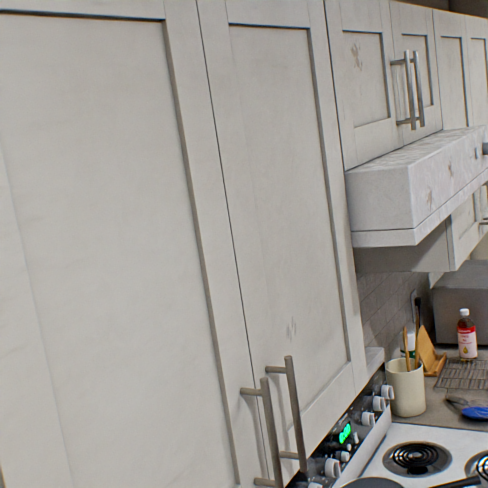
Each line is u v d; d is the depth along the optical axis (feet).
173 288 2.576
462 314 8.185
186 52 2.658
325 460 5.587
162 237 2.527
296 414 3.091
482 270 9.144
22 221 1.956
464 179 5.101
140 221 2.419
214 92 2.826
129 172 2.376
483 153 5.732
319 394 3.664
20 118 1.962
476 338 8.600
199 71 2.733
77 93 2.167
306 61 3.694
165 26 2.560
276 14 3.345
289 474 3.301
